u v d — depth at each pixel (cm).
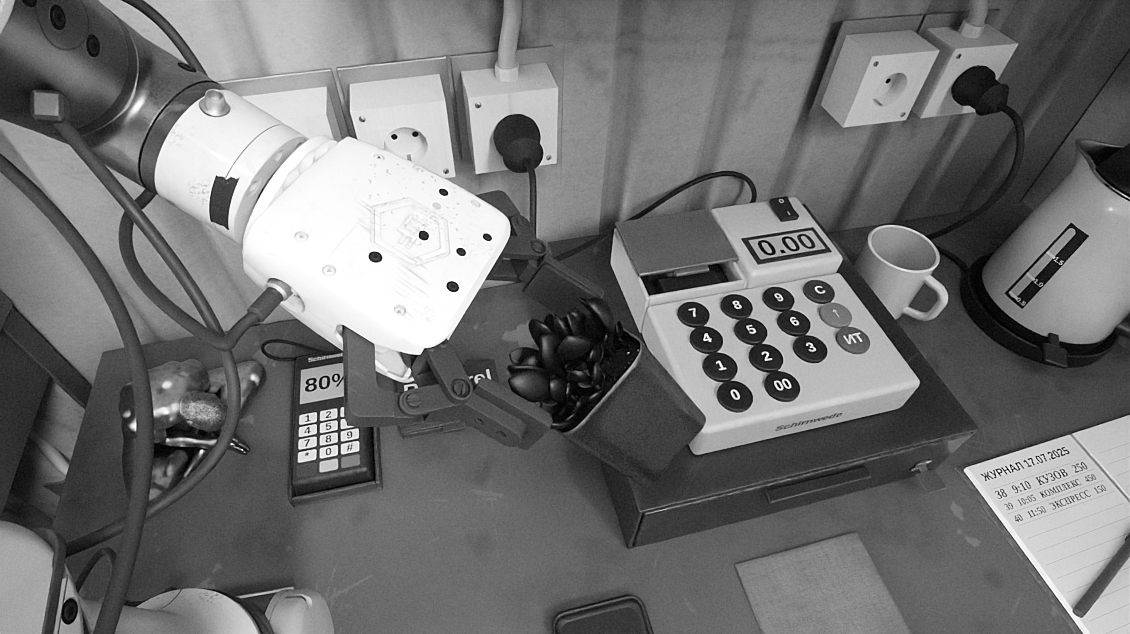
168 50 47.7
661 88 61.4
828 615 51.5
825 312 56.1
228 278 67.9
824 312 56.1
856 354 53.4
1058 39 68.5
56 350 68.4
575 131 62.8
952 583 53.7
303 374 63.6
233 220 27.3
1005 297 70.5
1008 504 57.7
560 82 58.3
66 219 23.0
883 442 52.8
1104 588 51.6
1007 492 58.5
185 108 26.4
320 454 57.6
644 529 51.4
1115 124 75.8
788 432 52.4
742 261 58.9
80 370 71.3
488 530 56.5
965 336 72.7
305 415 60.4
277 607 33.5
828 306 56.6
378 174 29.6
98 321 66.5
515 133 52.5
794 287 58.7
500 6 52.5
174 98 26.4
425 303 26.9
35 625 15.0
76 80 22.2
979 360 70.3
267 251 25.8
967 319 74.5
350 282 25.9
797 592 52.8
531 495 58.9
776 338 54.5
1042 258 65.7
